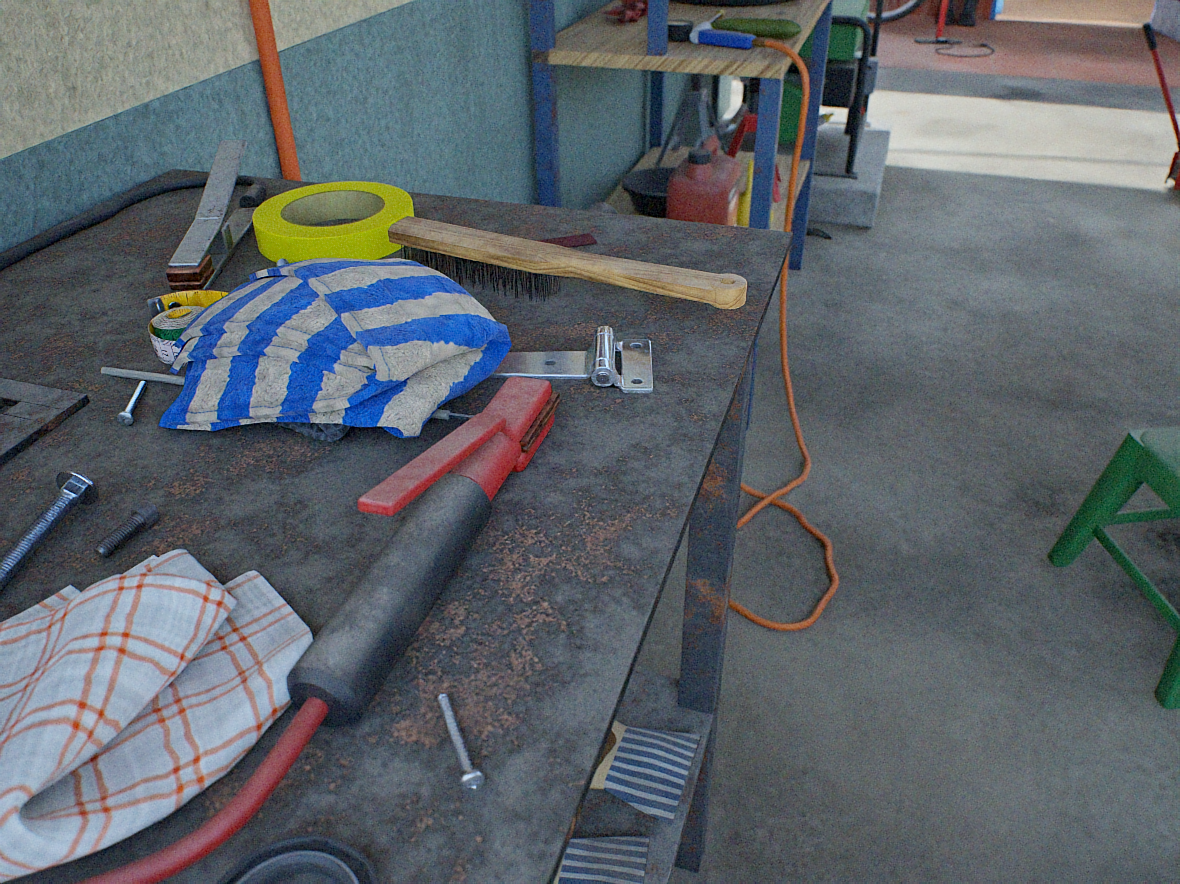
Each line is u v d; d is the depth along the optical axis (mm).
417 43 1338
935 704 1396
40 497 470
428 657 379
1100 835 1212
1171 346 2294
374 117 1262
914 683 1430
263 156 1053
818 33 2325
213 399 505
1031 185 3258
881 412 2061
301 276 533
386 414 472
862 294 2550
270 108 1039
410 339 484
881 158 3139
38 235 763
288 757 320
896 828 1228
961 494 1816
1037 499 1800
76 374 572
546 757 339
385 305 513
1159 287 2572
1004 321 2412
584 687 365
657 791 903
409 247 729
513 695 363
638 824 896
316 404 472
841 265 2710
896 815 1243
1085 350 2282
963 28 5523
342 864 296
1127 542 1692
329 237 686
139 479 482
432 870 303
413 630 373
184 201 823
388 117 1297
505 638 387
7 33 728
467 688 366
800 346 2313
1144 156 3520
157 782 316
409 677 371
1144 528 1724
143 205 816
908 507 1785
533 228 757
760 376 2195
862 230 2927
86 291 671
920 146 3631
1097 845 1201
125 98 854
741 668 1460
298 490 472
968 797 1264
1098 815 1237
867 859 1192
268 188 847
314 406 472
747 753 1329
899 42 5204
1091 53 4970
